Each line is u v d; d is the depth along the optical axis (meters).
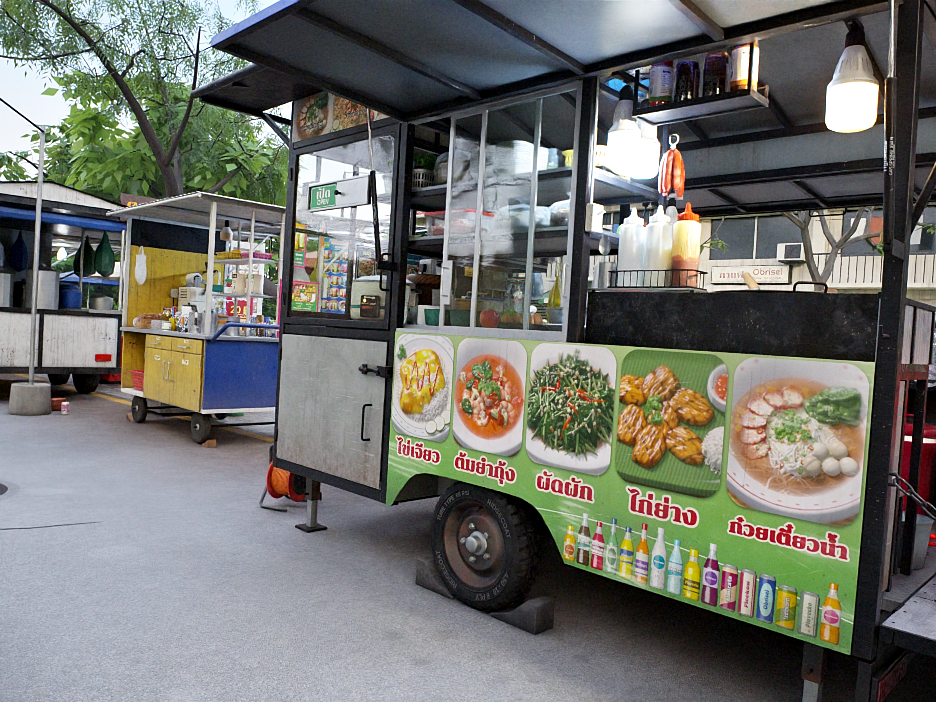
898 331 1.593
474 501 2.539
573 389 2.213
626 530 2.072
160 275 6.655
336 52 2.247
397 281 2.813
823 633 1.687
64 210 7.319
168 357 5.722
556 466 2.253
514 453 2.374
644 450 2.037
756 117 3.334
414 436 2.722
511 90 2.376
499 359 2.429
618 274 2.198
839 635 1.662
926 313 1.947
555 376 2.263
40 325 7.251
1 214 6.956
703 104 2.006
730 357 1.865
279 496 3.847
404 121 2.782
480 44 2.094
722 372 1.880
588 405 2.173
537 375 2.313
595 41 2.002
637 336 2.110
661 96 2.109
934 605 1.774
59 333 7.393
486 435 2.464
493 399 2.444
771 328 1.835
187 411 7.059
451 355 2.591
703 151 3.621
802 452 1.733
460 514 2.638
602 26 1.909
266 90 3.237
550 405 2.274
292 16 2.023
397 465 2.788
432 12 1.924
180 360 5.564
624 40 1.978
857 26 1.743
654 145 2.244
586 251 2.217
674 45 1.962
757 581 1.802
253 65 2.947
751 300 1.873
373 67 2.341
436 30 2.030
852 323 1.699
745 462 1.831
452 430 2.580
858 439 1.645
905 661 1.771
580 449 2.190
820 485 1.701
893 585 1.918
